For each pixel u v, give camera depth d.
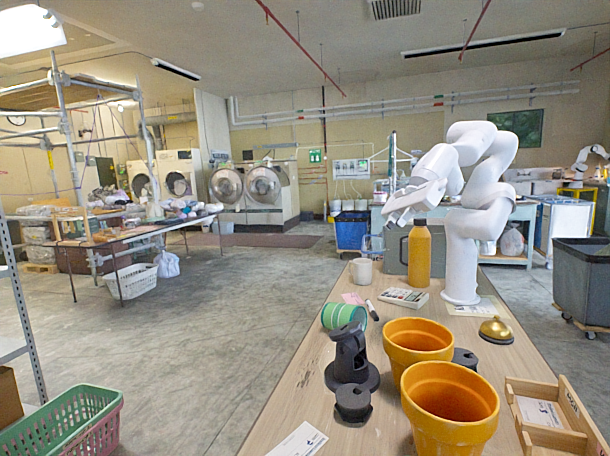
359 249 4.556
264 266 4.584
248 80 6.795
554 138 6.518
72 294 3.866
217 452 1.590
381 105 7.353
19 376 2.292
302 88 7.726
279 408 0.638
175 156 7.345
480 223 0.954
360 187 7.863
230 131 8.580
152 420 1.819
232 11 3.813
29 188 6.819
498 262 3.969
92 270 4.033
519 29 4.798
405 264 1.245
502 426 0.568
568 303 2.487
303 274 4.158
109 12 3.691
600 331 2.302
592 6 4.163
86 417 1.739
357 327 0.677
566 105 6.353
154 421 1.810
